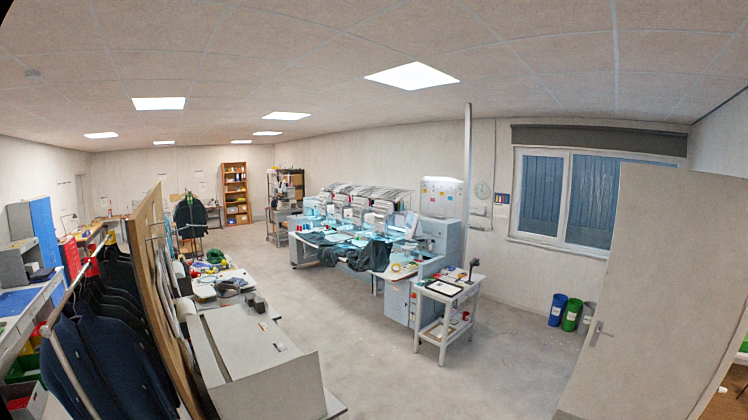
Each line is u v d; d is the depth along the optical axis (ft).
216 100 7.777
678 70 2.849
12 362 2.918
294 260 16.171
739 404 2.581
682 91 3.579
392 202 11.297
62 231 9.660
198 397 2.916
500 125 11.668
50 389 1.386
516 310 11.661
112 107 5.741
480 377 7.583
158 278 2.081
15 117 3.164
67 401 1.539
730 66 1.843
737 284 2.182
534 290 11.253
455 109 10.628
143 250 1.890
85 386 1.787
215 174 25.731
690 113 4.627
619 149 7.966
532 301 11.340
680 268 3.133
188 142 20.269
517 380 7.189
